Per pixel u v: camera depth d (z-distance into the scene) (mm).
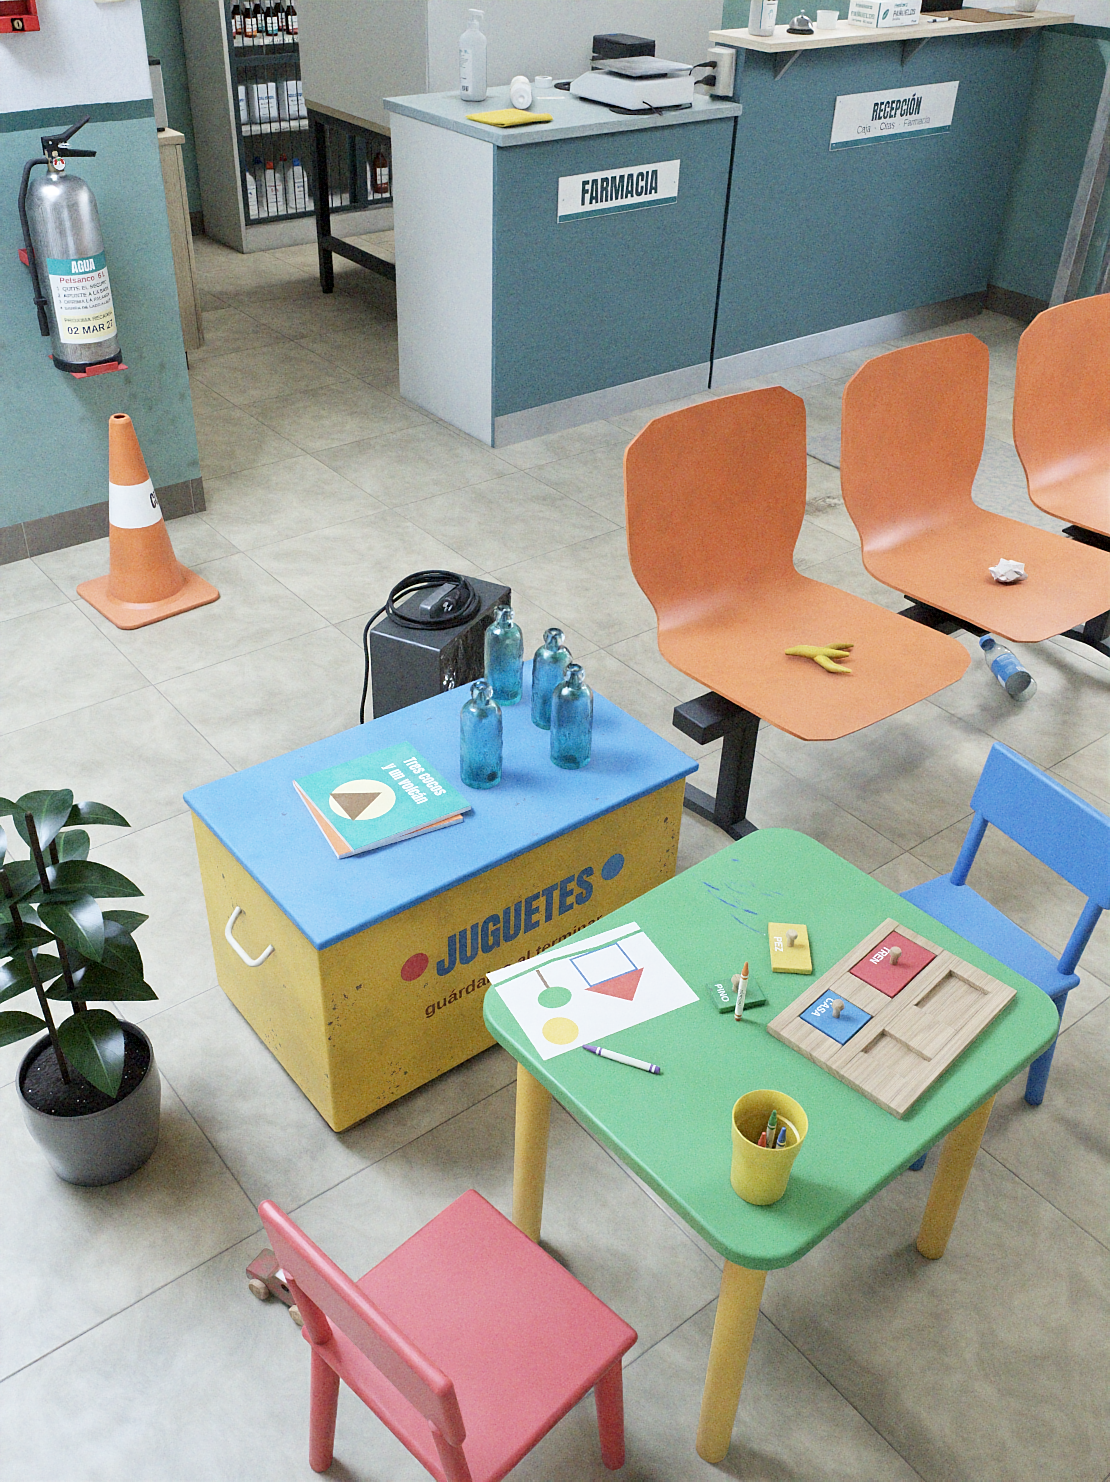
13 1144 1968
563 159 3764
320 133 4978
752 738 2425
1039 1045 1552
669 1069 1504
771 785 2747
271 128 5609
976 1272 1847
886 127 4508
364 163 5874
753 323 4564
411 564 3481
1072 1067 2155
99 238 3025
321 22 4656
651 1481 1603
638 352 4295
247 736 2830
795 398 2402
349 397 4418
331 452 4050
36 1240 1841
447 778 2017
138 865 2483
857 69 4304
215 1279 1801
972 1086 1497
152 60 4057
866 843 2603
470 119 3715
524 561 3514
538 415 4152
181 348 3431
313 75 4812
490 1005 1574
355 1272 1817
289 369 4612
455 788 1997
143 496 3119
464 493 3843
